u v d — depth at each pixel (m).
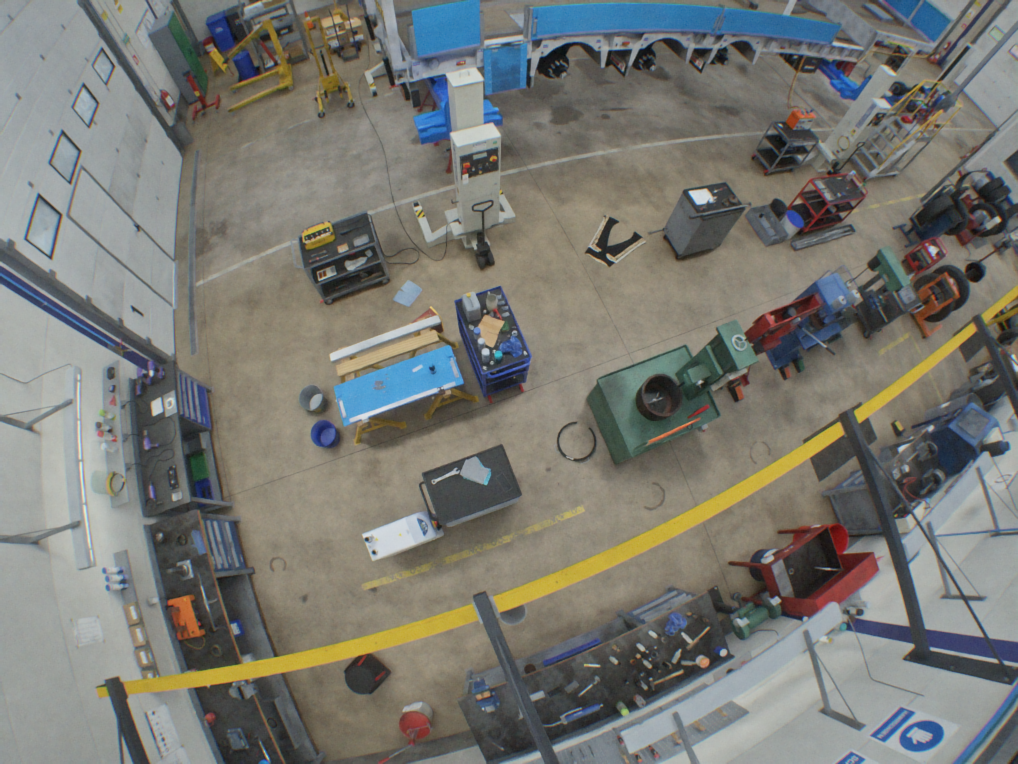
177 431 3.792
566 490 4.610
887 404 4.977
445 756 3.244
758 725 2.058
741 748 1.918
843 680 1.981
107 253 3.762
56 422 2.603
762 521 4.492
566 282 5.396
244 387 4.891
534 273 5.427
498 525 4.483
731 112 6.783
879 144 7.019
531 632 4.127
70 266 3.071
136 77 4.507
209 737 2.773
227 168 6.096
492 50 3.838
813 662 1.897
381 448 4.711
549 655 3.893
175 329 5.131
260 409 4.811
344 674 3.905
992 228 5.766
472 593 4.251
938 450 3.838
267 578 4.200
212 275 5.401
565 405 4.903
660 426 4.146
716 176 6.141
